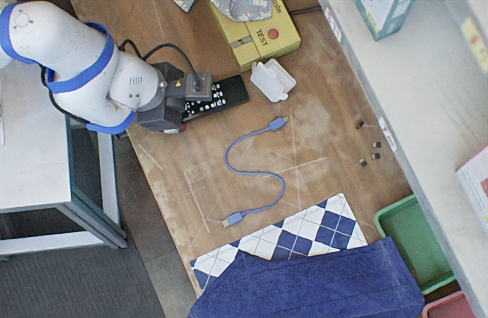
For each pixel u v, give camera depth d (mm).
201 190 1441
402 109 928
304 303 1387
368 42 945
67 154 1485
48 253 2195
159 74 1335
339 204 1435
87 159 2248
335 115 1470
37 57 1092
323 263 1403
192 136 1462
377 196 1440
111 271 2184
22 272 2185
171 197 1439
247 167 1450
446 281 1359
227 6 1437
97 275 2183
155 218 2218
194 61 1491
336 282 1389
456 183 911
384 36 939
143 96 1305
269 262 1402
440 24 950
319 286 1389
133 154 2255
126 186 2237
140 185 2237
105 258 2192
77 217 1643
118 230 2041
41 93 1509
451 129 924
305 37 1501
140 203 2227
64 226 2209
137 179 2241
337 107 1474
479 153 819
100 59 1170
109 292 2174
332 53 1495
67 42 1098
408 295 1356
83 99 1183
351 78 1485
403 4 857
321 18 1509
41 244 2060
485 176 829
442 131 923
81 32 1126
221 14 1463
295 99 1477
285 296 1389
